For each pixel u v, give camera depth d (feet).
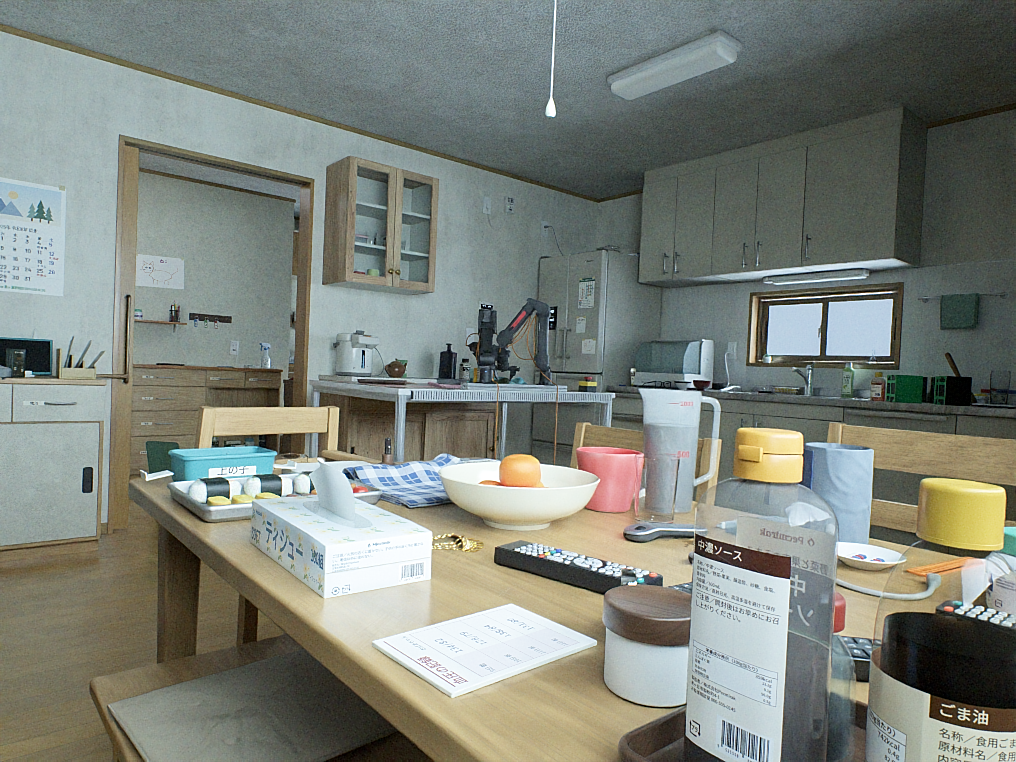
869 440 4.528
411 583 2.221
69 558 9.728
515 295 16.611
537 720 1.382
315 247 13.238
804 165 12.666
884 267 12.328
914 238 11.967
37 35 10.208
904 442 4.369
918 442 4.309
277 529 2.389
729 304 15.170
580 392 11.105
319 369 13.410
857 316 13.267
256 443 19.440
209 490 3.233
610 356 15.449
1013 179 11.131
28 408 9.412
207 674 3.450
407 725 1.453
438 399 9.264
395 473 3.959
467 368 15.194
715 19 8.946
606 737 1.328
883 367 12.600
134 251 11.351
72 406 9.746
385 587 2.169
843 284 13.226
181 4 9.158
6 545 9.390
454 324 15.470
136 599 8.213
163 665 3.529
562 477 3.454
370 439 12.767
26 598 8.087
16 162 10.148
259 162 12.465
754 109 11.843
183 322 18.061
